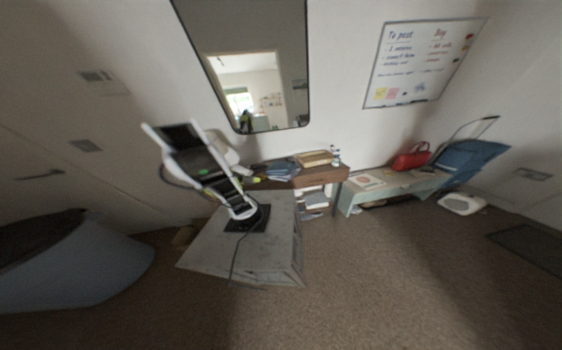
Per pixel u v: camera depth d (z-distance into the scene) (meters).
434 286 0.750
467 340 0.582
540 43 0.780
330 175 0.789
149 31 0.479
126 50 0.499
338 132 0.940
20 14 0.409
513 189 1.079
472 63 0.785
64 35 0.450
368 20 0.570
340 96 0.769
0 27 0.418
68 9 0.419
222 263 0.348
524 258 0.823
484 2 0.603
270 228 0.431
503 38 0.723
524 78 0.905
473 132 1.197
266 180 0.736
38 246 0.583
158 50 0.514
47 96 0.542
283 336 0.644
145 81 0.567
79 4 0.417
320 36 0.576
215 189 0.312
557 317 0.613
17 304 0.588
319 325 0.663
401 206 1.292
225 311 0.744
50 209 0.922
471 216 1.119
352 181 1.095
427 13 0.591
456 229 1.032
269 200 0.558
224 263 0.347
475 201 1.024
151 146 0.759
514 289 0.708
